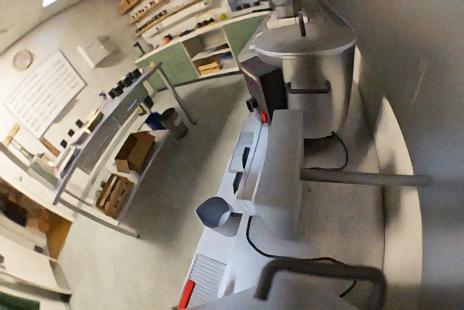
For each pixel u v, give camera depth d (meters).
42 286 0.768
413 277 0.126
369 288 0.224
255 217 0.447
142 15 2.365
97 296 1.040
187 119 2.291
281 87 0.377
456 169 0.092
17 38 0.766
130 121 2.967
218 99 2.324
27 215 2.030
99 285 1.124
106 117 1.080
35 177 0.700
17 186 1.097
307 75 0.322
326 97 0.354
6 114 0.923
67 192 1.232
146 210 1.556
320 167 0.463
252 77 0.381
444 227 0.096
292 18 0.825
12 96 0.963
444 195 0.111
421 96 0.172
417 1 0.098
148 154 1.601
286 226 0.247
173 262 1.133
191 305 0.503
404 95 0.233
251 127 1.003
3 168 0.912
